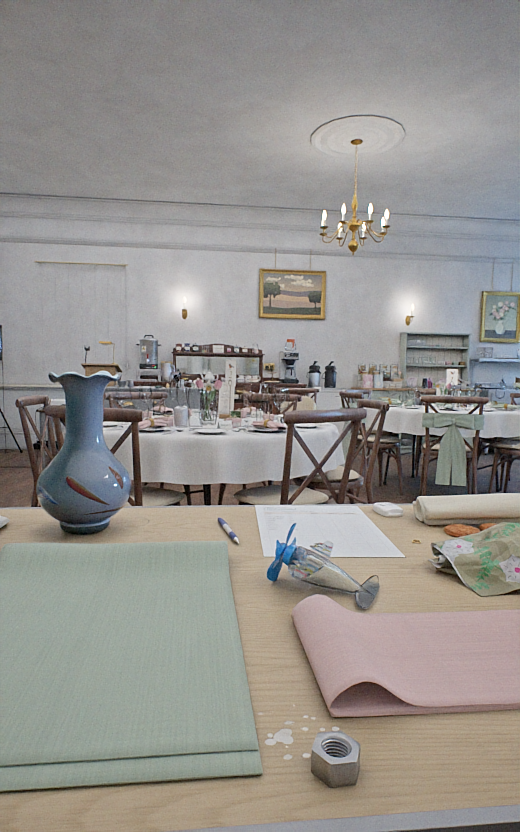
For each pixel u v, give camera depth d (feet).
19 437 22.234
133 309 22.415
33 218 21.701
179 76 12.480
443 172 18.035
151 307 22.488
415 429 13.872
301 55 11.580
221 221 22.403
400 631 1.740
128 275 22.284
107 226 22.038
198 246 22.412
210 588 2.059
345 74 12.280
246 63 11.913
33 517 3.089
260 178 18.873
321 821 1.013
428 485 16.229
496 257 23.956
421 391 18.717
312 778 1.123
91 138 15.874
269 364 23.145
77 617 1.812
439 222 23.208
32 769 1.123
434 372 23.893
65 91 13.235
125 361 22.548
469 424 12.512
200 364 22.708
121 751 1.171
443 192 19.979
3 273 21.743
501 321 24.136
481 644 1.672
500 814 1.037
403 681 1.446
